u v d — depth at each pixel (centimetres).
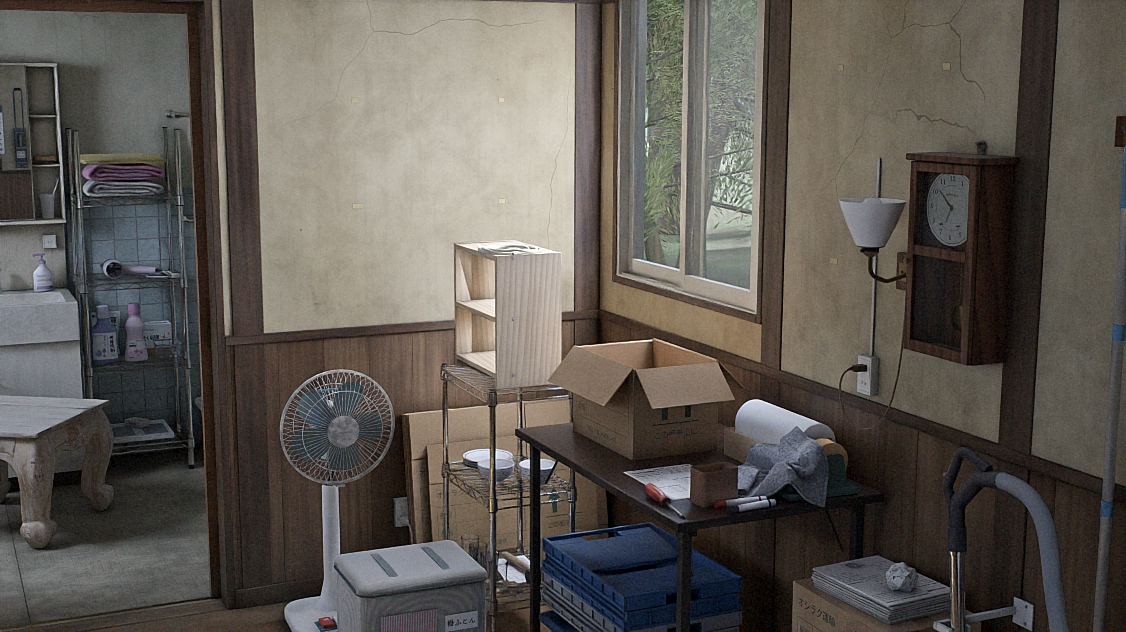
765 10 405.9
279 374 474.2
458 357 465.7
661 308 477.1
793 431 374.9
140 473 644.9
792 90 396.9
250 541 478.5
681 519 343.4
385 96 474.5
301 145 465.1
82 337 654.5
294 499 483.3
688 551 346.7
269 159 461.4
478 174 493.1
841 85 375.7
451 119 485.7
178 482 630.7
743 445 393.2
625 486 371.2
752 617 436.4
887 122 359.0
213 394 476.1
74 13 634.8
